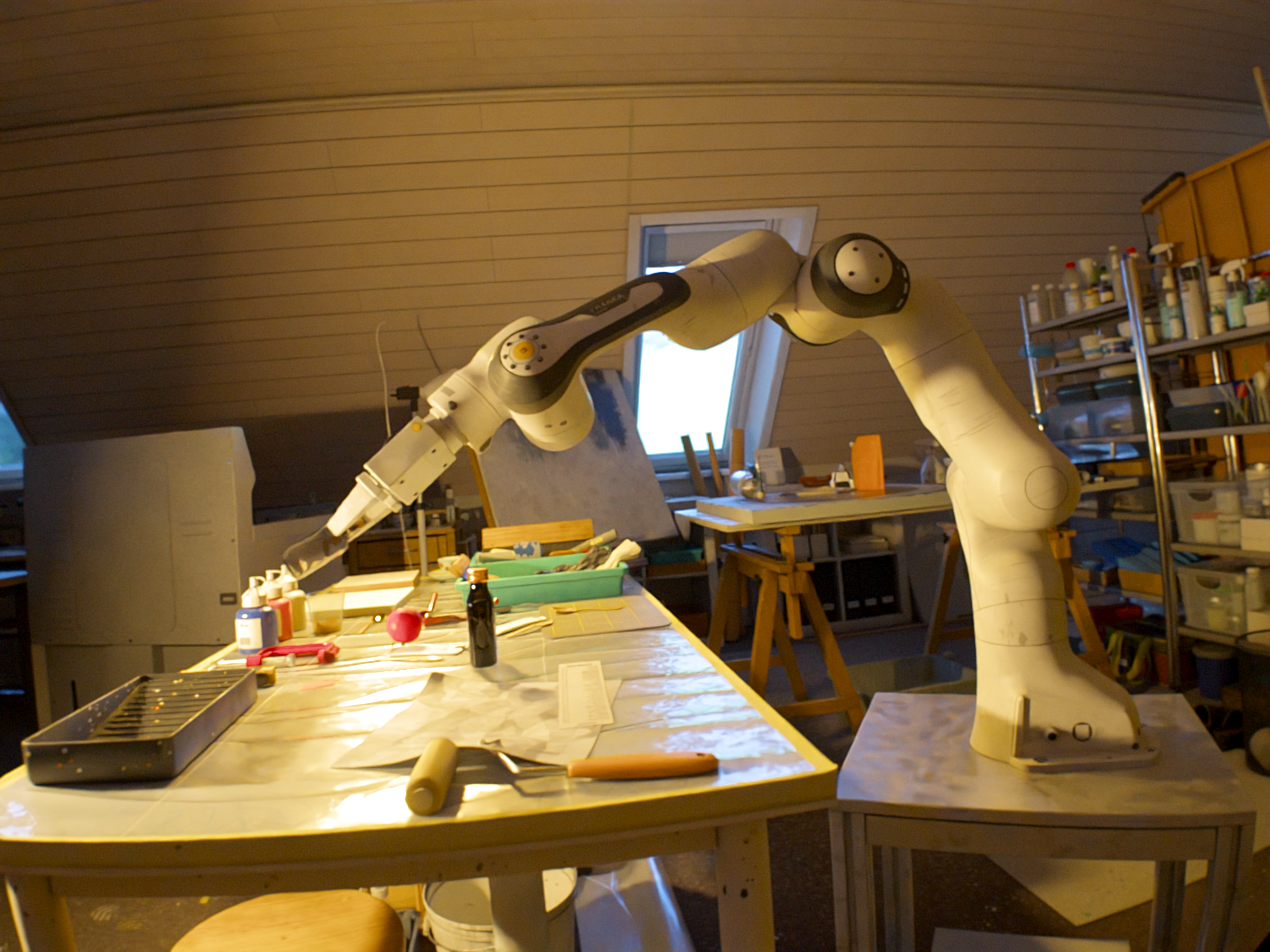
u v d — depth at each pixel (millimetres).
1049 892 1403
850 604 3945
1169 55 2774
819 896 1538
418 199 3064
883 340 931
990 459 831
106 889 583
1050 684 821
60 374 3338
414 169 2982
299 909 898
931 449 2966
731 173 3171
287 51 2417
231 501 2020
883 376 4022
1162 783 706
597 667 1006
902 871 1075
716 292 879
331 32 2338
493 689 941
